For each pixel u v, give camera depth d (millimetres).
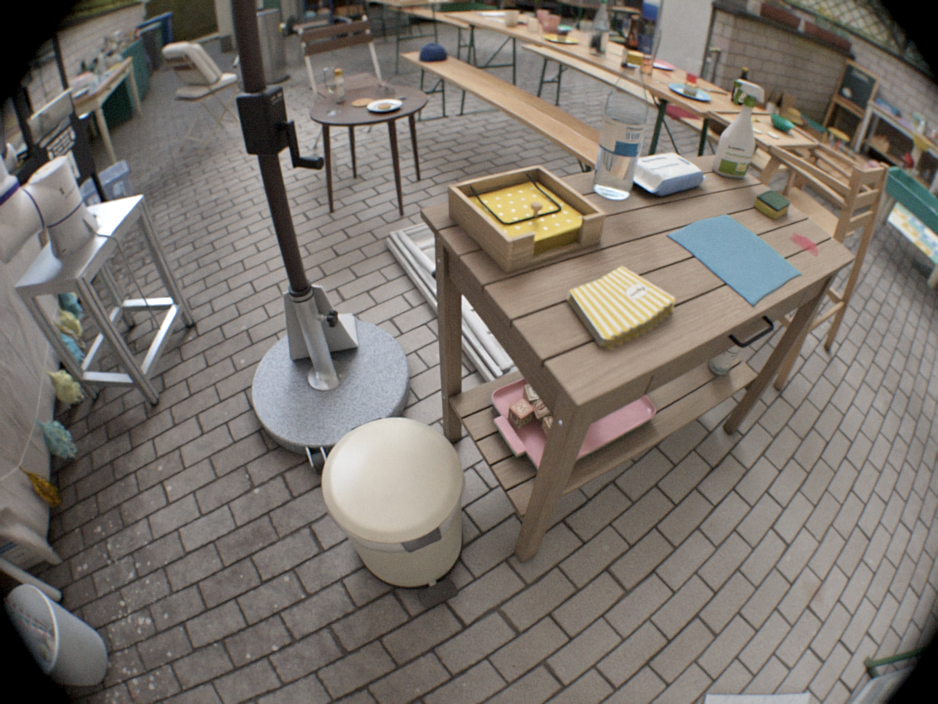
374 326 1624
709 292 754
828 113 4083
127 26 5071
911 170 2167
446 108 3228
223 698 854
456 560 1156
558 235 768
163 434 1375
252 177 2540
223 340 1664
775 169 1308
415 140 2248
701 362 803
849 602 1004
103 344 1481
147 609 978
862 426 1452
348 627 1040
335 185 2421
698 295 739
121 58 3171
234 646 961
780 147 1288
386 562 942
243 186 2465
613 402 714
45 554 875
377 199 2313
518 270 756
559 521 1261
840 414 1493
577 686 950
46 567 969
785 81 3427
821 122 4212
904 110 3263
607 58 1858
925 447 1361
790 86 3510
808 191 2805
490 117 3111
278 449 1375
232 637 977
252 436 1399
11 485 849
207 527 1181
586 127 1909
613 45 2125
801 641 955
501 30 2247
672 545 1205
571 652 1013
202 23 7269
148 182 2634
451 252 802
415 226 2076
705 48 3095
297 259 1118
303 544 1182
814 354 1701
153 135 3320
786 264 817
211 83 2543
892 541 1115
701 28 2996
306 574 1126
